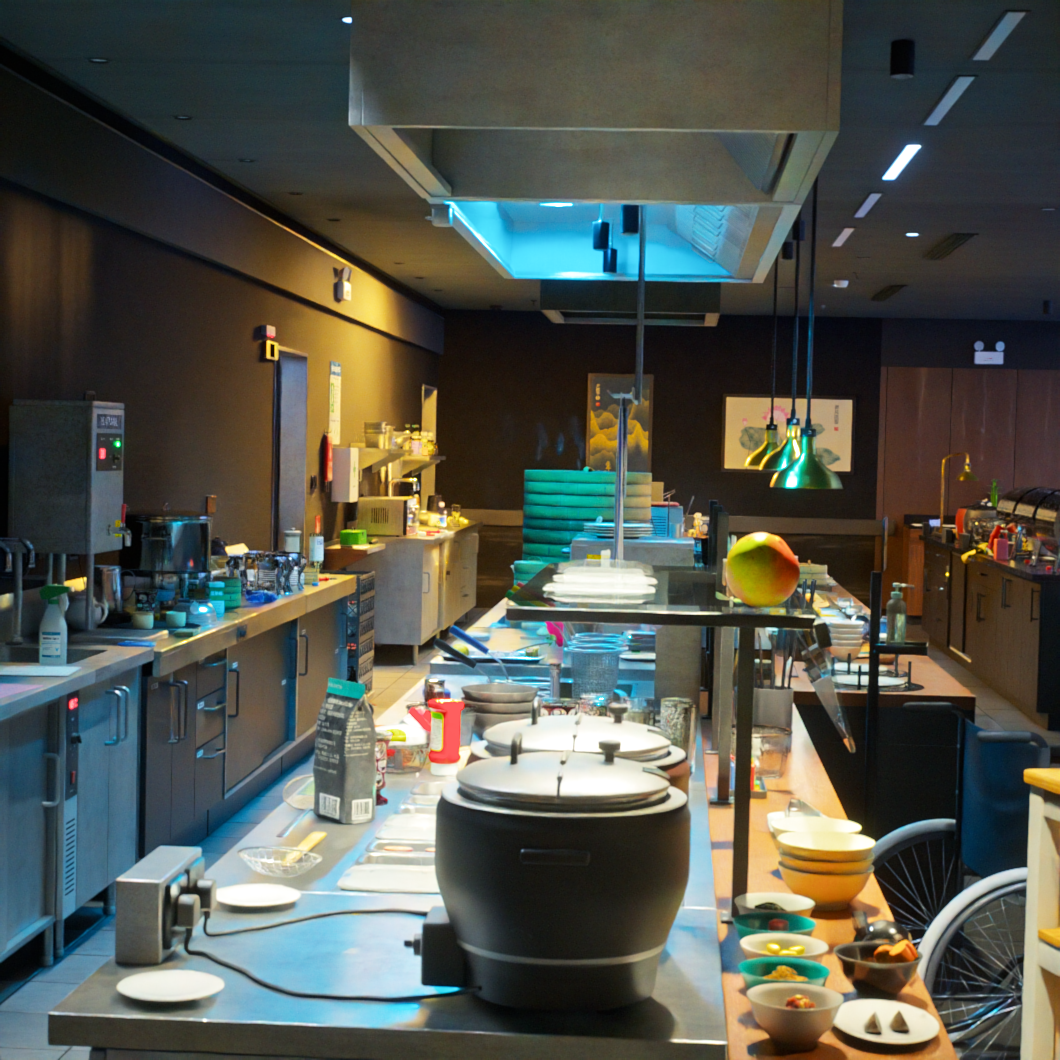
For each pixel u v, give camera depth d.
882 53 6.499
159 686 6.770
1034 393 18.755
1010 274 14.141
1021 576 11.777
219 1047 2.341
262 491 11.149
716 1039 2.310
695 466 19.009
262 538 11.184
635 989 2.395
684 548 6.694
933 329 18.797
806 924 2.761
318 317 12.728
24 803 5.541
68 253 7.508
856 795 5.914
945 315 18.358
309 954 2.650
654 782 2.400
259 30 6.373
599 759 2.467
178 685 6.903
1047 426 18.759
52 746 5.734
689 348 18.967
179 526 7.900
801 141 4.691
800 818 3.396
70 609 7.229
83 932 6.258
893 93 7.210
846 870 3.034
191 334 9.432
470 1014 2.388
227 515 10.294
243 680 8.099
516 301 17.899
